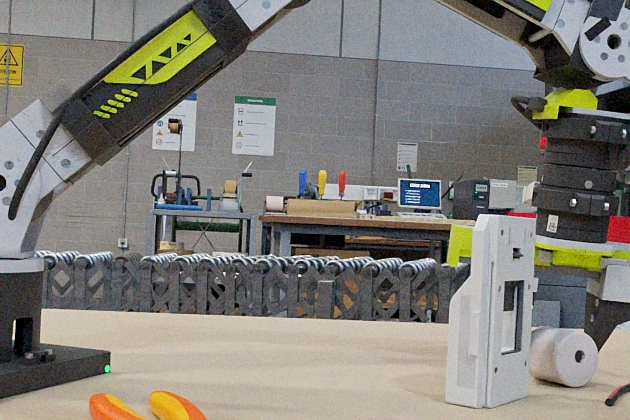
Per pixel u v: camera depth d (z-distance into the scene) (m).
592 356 0.648
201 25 0.571
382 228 3.436
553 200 0.635
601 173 0.629
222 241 8.385
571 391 0.629
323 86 8.502
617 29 0.621
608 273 0.643
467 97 8.669
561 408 0.563
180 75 0.571
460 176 5.708
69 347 0.627
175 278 2.003
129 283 2.496
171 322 0.941
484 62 8.690
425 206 5.230
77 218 8.228
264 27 0.637
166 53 0.570
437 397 0.581
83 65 8.239
